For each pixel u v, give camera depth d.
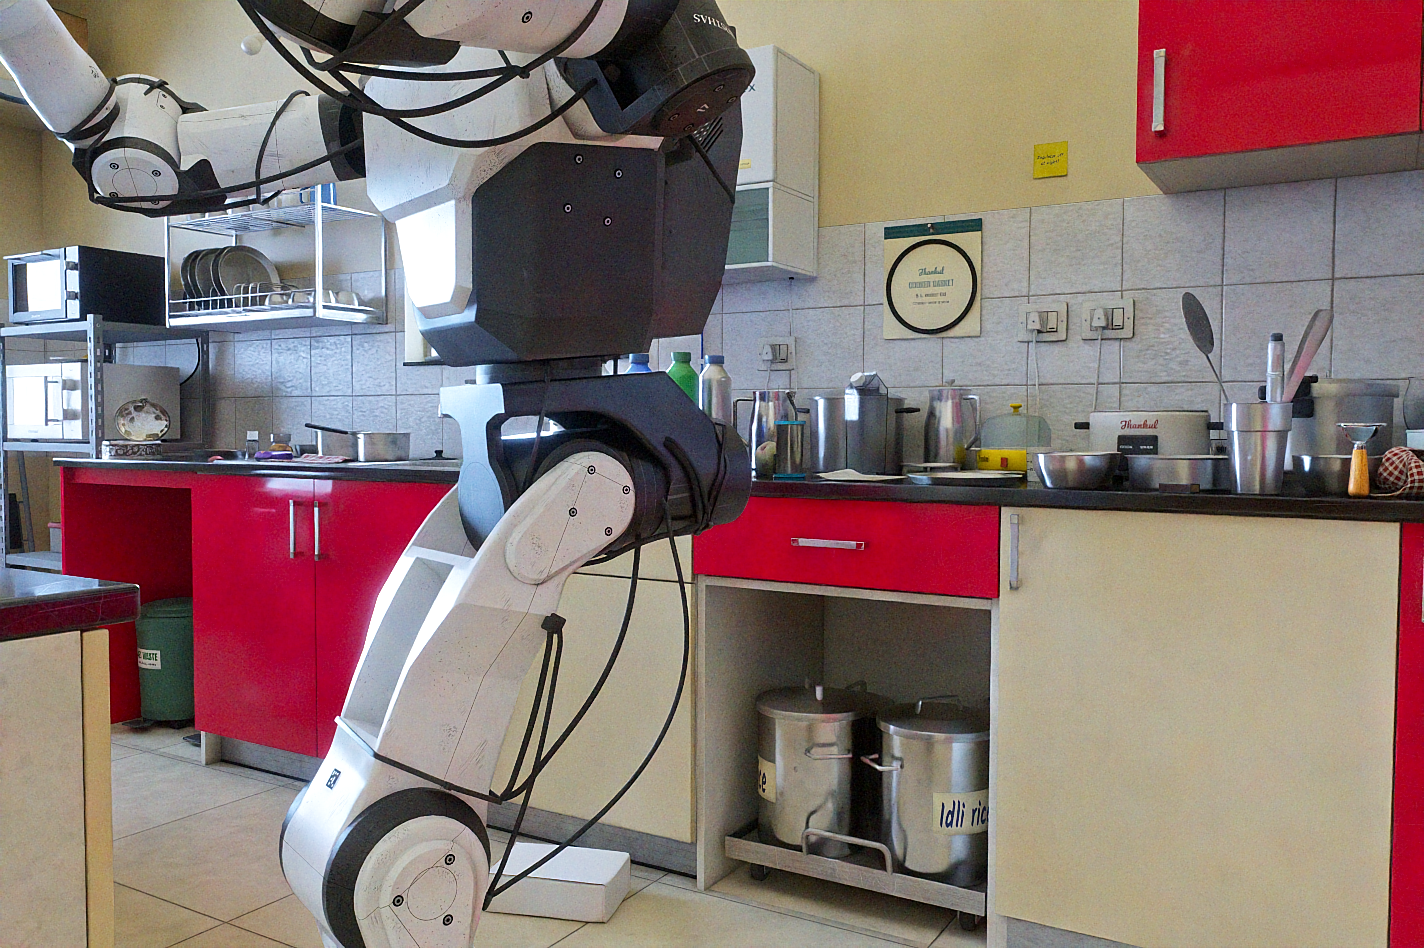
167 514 3.758
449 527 1.079
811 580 2.151
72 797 0.706
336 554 2.835
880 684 2.723
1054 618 1.916
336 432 3.129
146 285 3.936
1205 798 1.802
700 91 0.815
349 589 2.815
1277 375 1.753
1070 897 1.918
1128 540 1.849
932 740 2.126
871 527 2.083
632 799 2.387
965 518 1.990
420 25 0.649
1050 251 2.500
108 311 3.822
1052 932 1.940
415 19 0.649
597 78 0.834
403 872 0.885
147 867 2.446
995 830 2.002
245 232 3.877
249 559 3.012
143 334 3.845
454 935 0.913
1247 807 1.770
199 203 1.156
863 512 2.090
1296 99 1.952
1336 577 1.696
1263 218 2.280
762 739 2.349
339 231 3.682
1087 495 1.861
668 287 1.026
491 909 2.224
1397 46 1.873
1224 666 1.781
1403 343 2.163
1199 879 1.811
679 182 1.026
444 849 0.905
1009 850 1.970
